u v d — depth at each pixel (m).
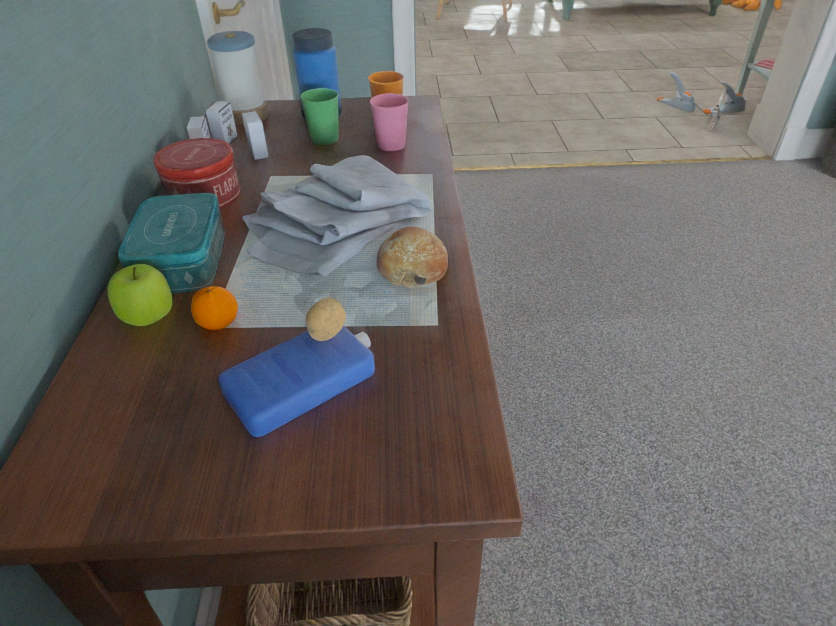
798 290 2.238
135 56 1.047
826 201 2.730
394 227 0.960
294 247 0.920
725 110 3.518
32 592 0.701
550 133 3.337
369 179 1.025
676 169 2.988
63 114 0.811
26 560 0.569
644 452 1.689
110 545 0.560
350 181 1.001
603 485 1.609
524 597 1.385
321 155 1.174
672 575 1.419
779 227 2.570
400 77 1.262
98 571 0.657
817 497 1.573
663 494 1.586
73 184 0.828
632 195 2.796
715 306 2.173
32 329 0.723
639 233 2.549
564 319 2.130
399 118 1.140
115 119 0.961
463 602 0.738
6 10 0.700
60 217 0.793
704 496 1.580
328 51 1.221
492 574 1.427
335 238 0.903
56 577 0.649
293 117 1.321
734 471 1.637
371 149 1.192
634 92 3.794
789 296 2.211
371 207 0.934
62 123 0.807
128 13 1.026
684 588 1.395
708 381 1.893
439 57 4.375
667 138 3.267
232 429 0.658
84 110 0.866
